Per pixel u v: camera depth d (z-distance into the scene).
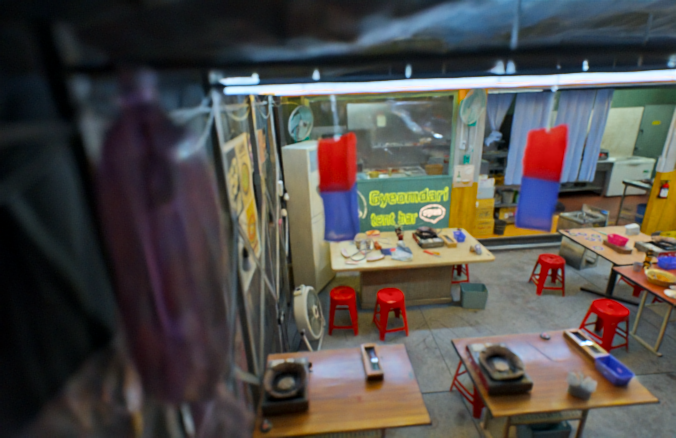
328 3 0.832
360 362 2.381
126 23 0.787
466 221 5.349
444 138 7.941
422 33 1.984
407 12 1.012
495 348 2.280
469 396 2.938
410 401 2.065
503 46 0.740
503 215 5.937
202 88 1.591
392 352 2.461
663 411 2.735
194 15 0.819
